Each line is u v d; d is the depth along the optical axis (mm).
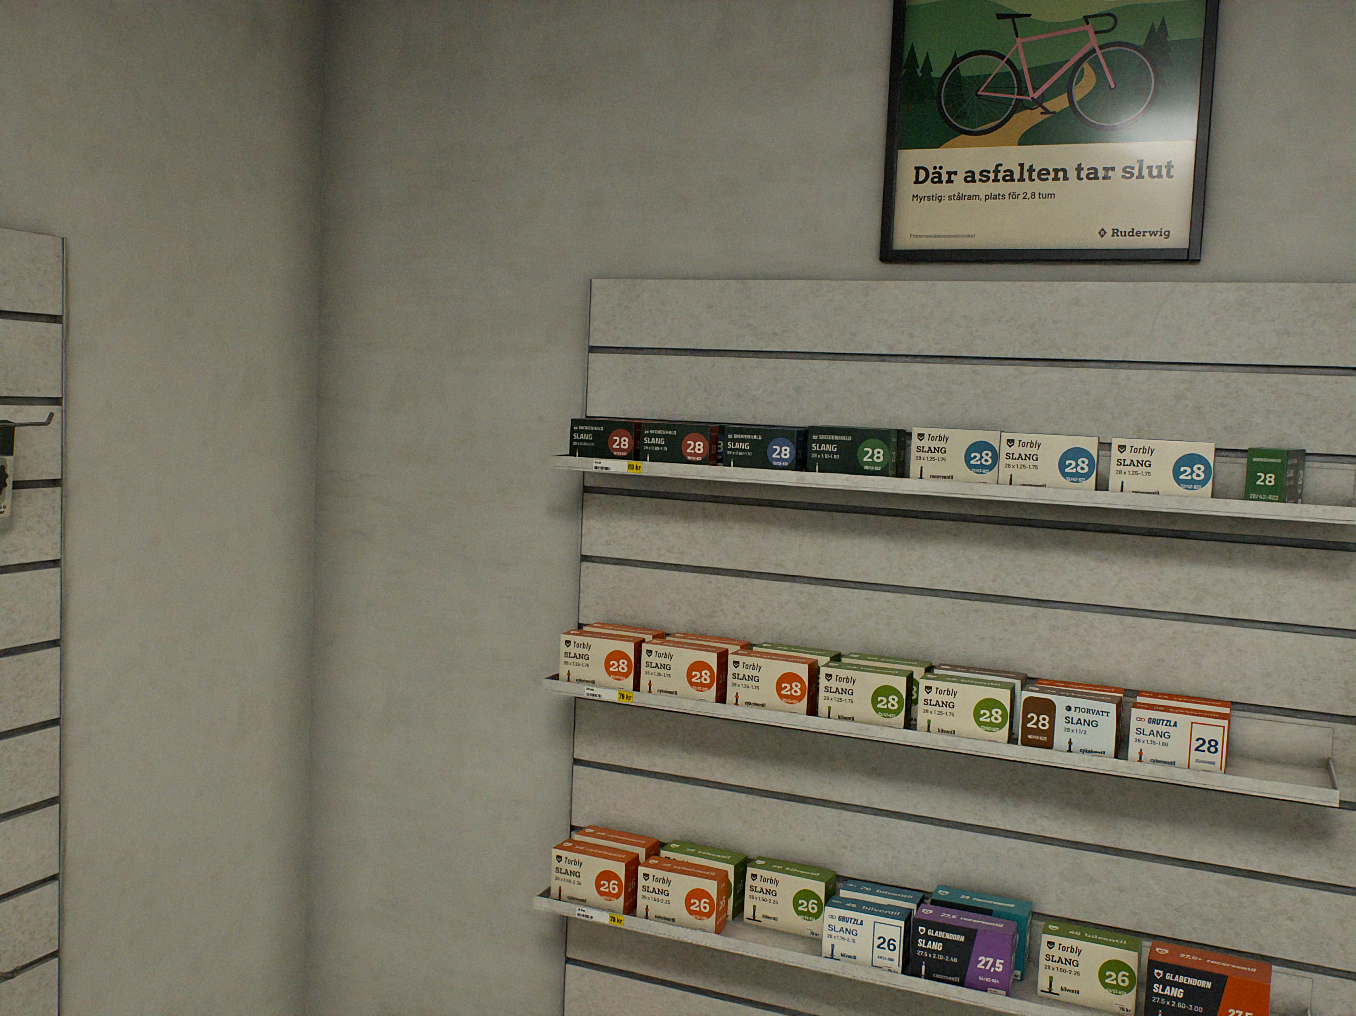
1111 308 1592
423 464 2016
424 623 2031
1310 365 1510
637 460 1728
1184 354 1562
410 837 2064
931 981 1572
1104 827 1629
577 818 1922
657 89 1829
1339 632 1522
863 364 1716
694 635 1798
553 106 1894
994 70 1644
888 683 1592
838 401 1732
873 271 1723
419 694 2042
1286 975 1554
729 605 1809
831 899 1664
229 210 1880
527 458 1943
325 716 2116
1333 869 1530
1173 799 1595
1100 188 1602
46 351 1587
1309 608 1524
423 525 2022
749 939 1705
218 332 1877
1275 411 1527
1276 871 1554
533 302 1925
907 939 1629
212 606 1905
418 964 2071
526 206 1921
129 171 1708
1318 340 1505
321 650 2112
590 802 1912
